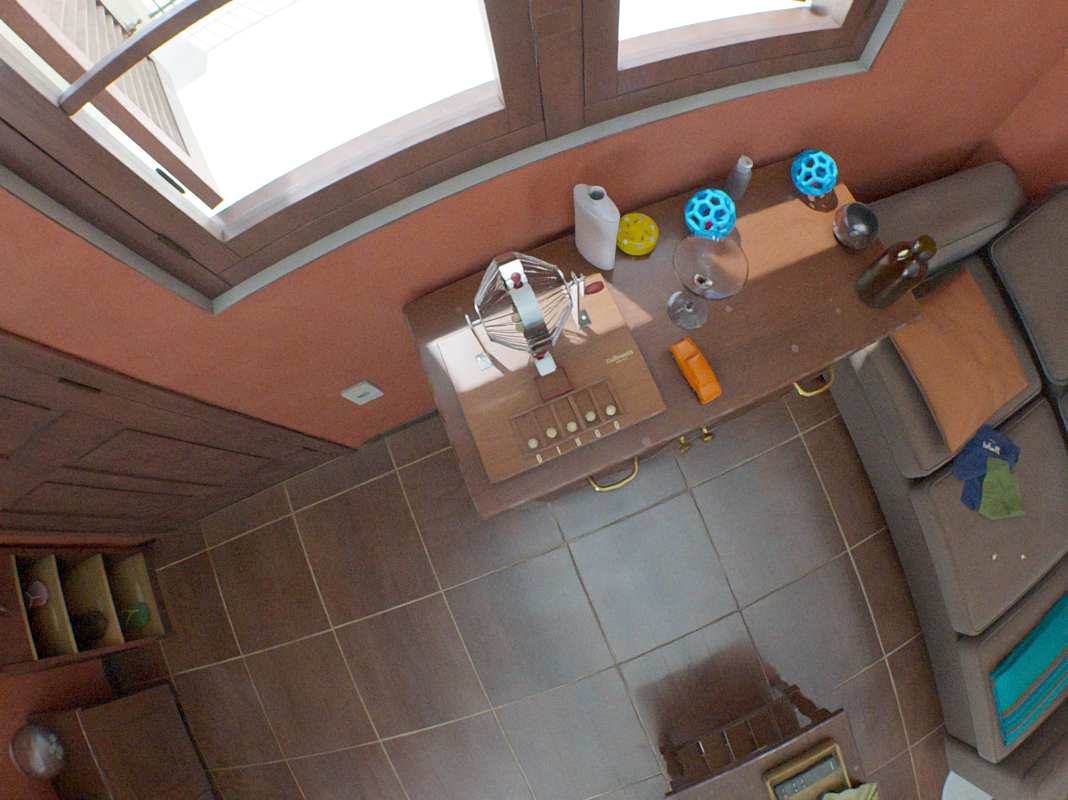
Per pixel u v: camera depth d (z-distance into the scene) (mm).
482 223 777
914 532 1217
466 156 656
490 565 1550
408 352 1126
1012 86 795
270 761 1471
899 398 1111
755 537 1482
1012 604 967
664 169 811
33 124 290
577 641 1477
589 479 893
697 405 790
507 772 1405
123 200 444
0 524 896
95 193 411
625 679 1437
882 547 1422
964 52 640
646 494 1546
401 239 731
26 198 336
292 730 1491
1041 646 871
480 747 1431
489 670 1483
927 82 733
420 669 1502
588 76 584
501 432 797
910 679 1311
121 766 1071
